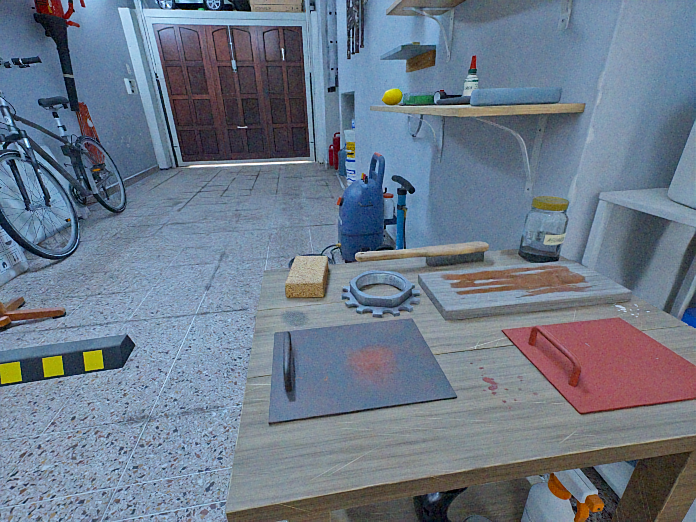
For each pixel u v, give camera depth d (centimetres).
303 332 47.7
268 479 29.7
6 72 267.4
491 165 108.6
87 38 378.9
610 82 69.1
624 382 38.5
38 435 107.1
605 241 84.5
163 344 145.3
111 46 428.6
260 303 55.7
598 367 40.6
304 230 272.2
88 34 381.6
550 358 42.1
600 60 68.9
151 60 499.3
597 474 92.3
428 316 51.4
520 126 93.7
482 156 113.4
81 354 130.3
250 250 236.8
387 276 59.7
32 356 127.8
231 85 529.7
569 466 32.2
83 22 374.6
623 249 86.3
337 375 40.1
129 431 107.1
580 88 73.9
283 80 536.7
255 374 41.1
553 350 43.4
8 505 88.8
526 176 90.9
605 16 67.3
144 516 85.2
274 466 30.7
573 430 33.5
